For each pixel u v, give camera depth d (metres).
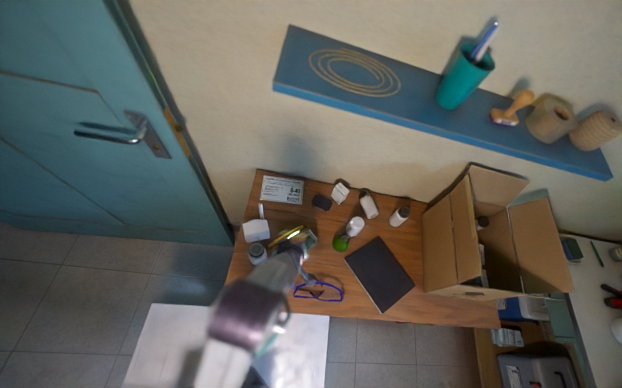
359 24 0.478
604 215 1.109
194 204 0.999
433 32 0.484
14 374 1.074
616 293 1.122
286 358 0.765
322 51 0.475
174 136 0.648
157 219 1.159
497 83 0.572
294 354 0.775
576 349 1.031
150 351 0.683
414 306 0.874
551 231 0.790
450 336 1.686
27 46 0.448
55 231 1.291
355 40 0.505
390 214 1.000
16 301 1.166
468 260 0.690
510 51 0.507
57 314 1.187
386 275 0.880
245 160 0.890
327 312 0.786
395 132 0.727
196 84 0.619
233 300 0.245
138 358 0.671
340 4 0.451
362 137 0.753
